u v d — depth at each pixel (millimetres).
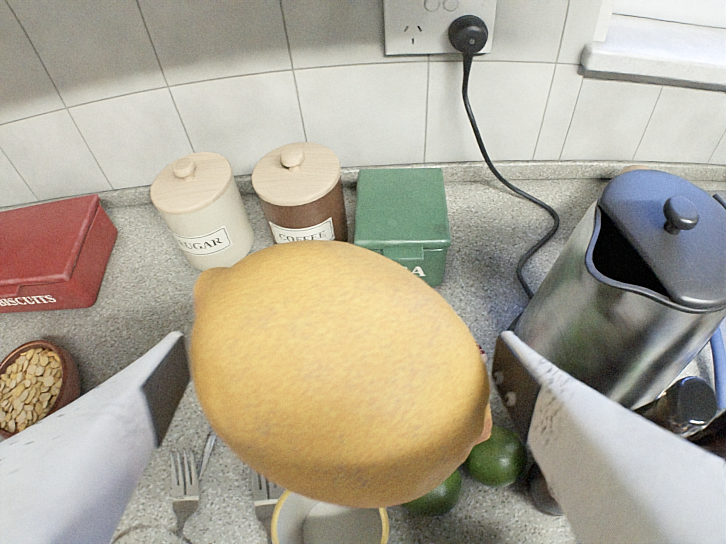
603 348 274
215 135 528
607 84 474
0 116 460
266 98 490
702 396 173
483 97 497
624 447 70
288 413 98
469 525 350
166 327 484
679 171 576
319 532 347
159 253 551
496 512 355
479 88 487
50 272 446
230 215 481
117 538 344
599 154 565
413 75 473
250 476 385
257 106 498
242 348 102
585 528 70
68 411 76
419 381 102
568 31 421
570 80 473
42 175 551
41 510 52
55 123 483
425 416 101
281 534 283
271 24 416
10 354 408
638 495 59
